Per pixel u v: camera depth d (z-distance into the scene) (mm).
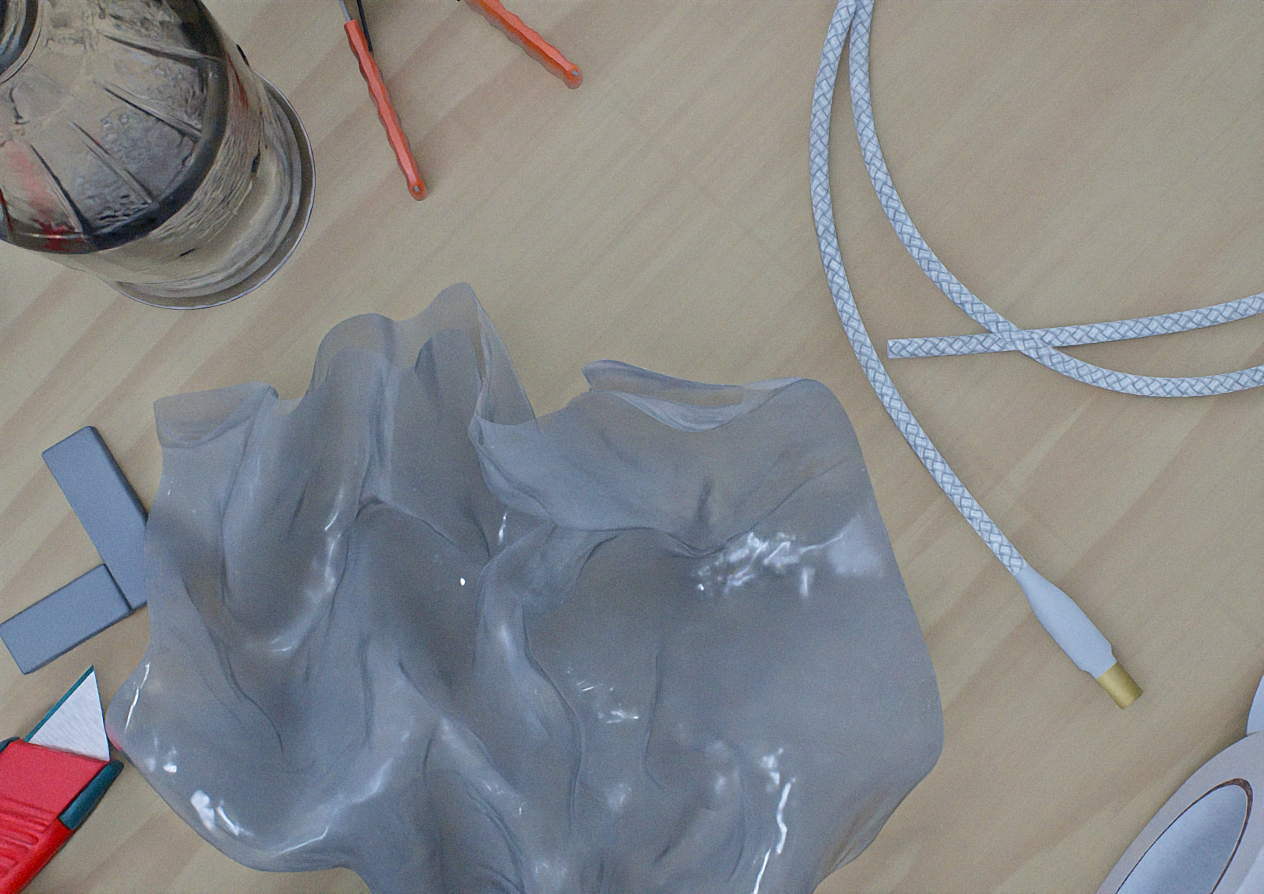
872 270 582
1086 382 575
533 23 584
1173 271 582
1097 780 578
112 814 578
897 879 577
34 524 580
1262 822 500
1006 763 578
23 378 581
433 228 583
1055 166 583
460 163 583
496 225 583
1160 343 582
